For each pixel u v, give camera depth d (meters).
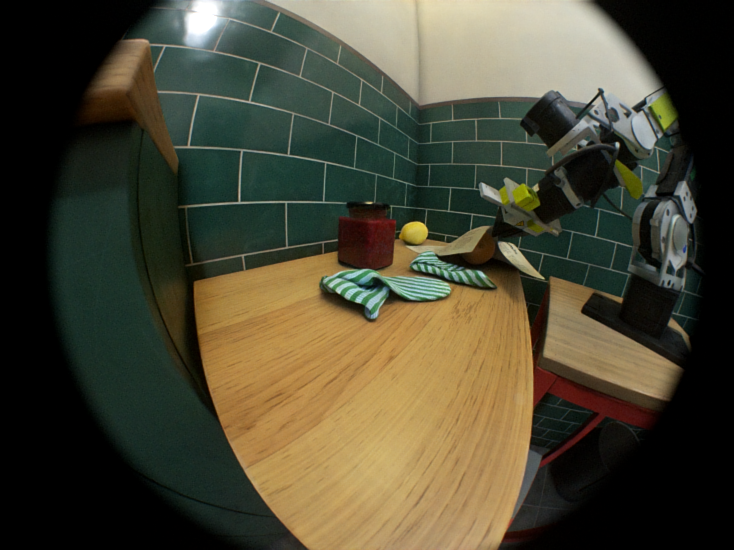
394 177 0.484
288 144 0.244
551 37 0.165
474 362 0.101
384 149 0.427
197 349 0.100
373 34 0.292
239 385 0.069
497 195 0.207
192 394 0.050
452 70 0.419
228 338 0.101
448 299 0.192
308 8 0.154
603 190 0.097
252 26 0.113
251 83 0.164
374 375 0.094
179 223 0.148
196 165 0.150
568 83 0.211
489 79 0.360
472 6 0.259
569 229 0.322
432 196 0.564
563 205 0.151
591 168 0.102
